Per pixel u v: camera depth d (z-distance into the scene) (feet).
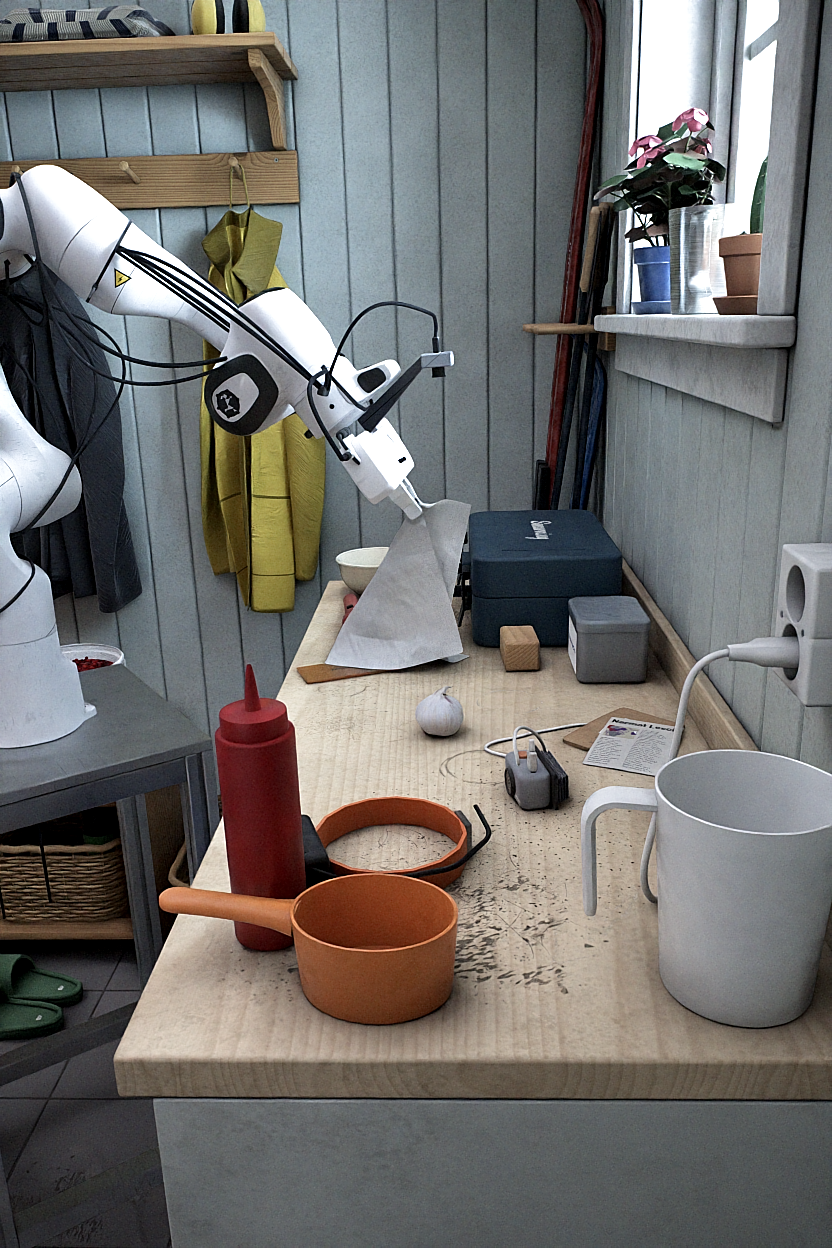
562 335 6.132
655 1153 2.030
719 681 3.382
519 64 6.233
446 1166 2.061
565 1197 2.074
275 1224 2.126
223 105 6.367
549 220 6.502
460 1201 2.088
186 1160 2.082
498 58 6.228
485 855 2.713
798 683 2.219
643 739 3.349
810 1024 2.041
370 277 6.651
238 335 3.834
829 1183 2.037
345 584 5.500
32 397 6.680
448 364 3.798
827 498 2.377
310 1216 2.116
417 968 2.039
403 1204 2.096
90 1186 4.725
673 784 2.189
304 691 3.944
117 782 4.236
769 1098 1.979
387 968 2.020
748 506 3.016
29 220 3.814
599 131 5.852
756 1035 2.015
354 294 6.688
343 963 2.030
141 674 7.584
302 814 2.713
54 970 7.050
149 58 5.673
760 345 2.577
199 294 3.676
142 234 3.972
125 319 6.797
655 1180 2.051
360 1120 2.033
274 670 7.534
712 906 1.963
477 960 2.275
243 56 5.692
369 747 3.414
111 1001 6.710
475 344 6.757
